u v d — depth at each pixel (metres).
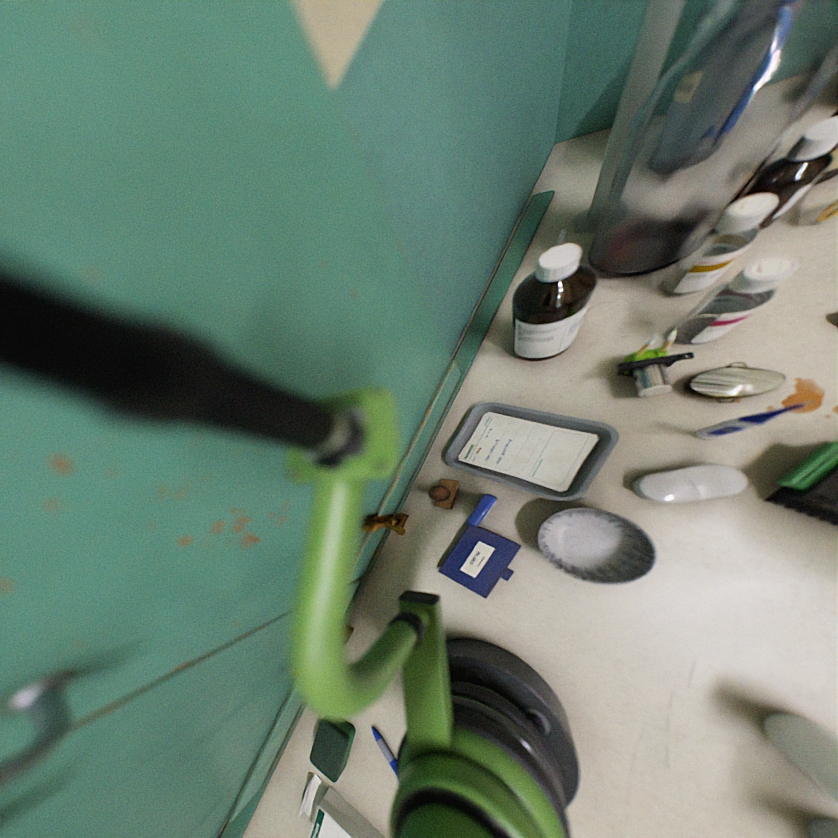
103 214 0.088
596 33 0.361
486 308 0.450
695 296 0.337
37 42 0.069
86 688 0.144
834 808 0.217
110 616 0.140
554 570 0.333
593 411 0.356
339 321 0.189
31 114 0.072
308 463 0.132
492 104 0.291
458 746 0.224
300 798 0.402
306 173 0.134
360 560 0.382
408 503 0.439
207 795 0.299
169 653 0.180
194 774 0.261
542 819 0.193
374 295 0.207
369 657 0.175
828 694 0.230
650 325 0.351
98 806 0.181
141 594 0.149
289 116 0.119
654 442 0.321
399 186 0.230
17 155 0.073
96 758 0.166
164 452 0.131
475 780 0.199
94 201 0.086
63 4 0.070
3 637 0.109
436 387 0.383
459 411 0.438
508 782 0.204
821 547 0.250
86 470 0.110
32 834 0.151
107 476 0.116
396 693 0.379
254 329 0.143
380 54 0.174
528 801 0.197
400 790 0.210
